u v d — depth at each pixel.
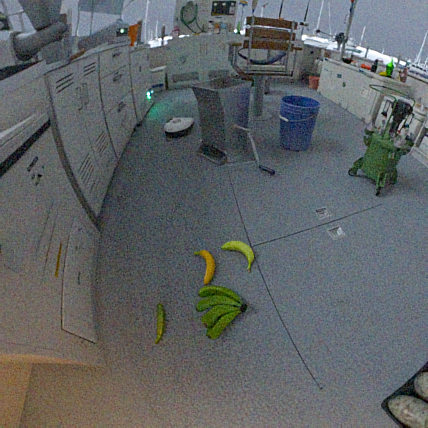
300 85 3.384
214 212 0.913
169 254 0.677
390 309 0.708
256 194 1.073
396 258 0.921
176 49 1.974
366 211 1.146
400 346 0.582
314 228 0.977
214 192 1.013
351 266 0.848
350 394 0.424
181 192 0.953
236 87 1.016
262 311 0.621
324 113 2.332
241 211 0.959
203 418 0.223
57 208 0.238
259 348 0.514
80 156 0.447
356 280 0.796
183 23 1.948
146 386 0.214
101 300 0.366
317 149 1.592
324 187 1.239
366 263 0.873
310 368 0.491
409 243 1.012
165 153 1.175
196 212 0.883
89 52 0.296
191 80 2.440
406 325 0.655
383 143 1.102
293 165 1.355
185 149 1.257
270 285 0.708
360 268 0.847
